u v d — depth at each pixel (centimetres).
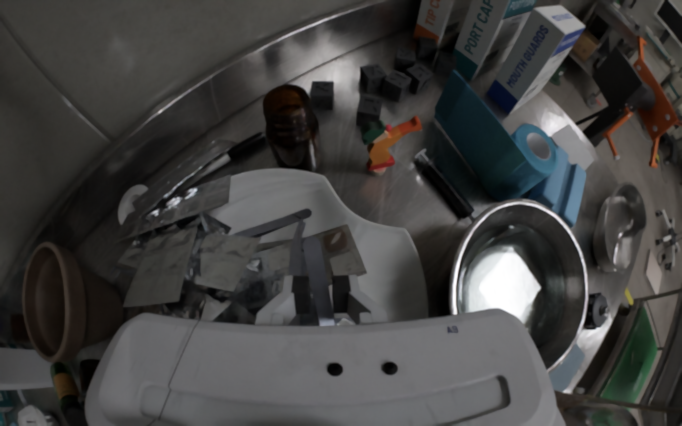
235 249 18.4
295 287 14.4
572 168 24.1
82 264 23.7
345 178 26.9
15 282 16.6
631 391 54.8
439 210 25.6
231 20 20.9
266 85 29.8
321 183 23.8
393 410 7.5
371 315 12.5
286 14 24.2
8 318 16.6
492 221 20.5
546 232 20.1
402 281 21.5
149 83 20.2
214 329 10.2
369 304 13.2
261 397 7.7
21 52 7.1
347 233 21.6
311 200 24.3
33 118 11.9
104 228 25.4
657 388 29.6
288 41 26.1
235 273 16.5
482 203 25.8
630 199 24.2
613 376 62.1
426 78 28.6
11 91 8.2
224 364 8.7
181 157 28.3
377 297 22.0
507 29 24.5
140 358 8.1
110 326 18.9
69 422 10.1
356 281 15.0
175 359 8.5
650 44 87.3
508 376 7.8
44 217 18.6
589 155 28.0
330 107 29.4
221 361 8.8
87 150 19.5
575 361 17.8
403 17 33.1
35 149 13.8
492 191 25.2
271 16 23.4
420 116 29.6
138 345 8.6
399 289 21.5
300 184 24.3
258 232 22.9
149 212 21.4
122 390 6.3
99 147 20.6
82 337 13.8
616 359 66.7
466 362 8.8
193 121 26.5
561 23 16.6
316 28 26.8
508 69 25.6
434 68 32.6
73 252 24.2
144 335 9.2
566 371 17.6
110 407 5.3
